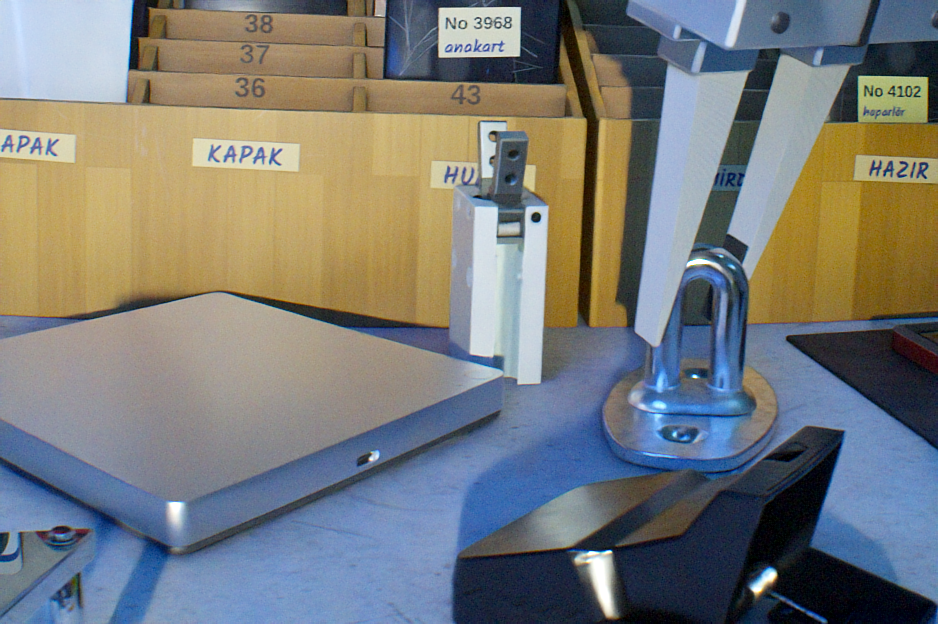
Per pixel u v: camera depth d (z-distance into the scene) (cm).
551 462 35.1
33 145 45.1
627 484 28.2
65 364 35.9
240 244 46.8
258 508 29.2
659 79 54.3
